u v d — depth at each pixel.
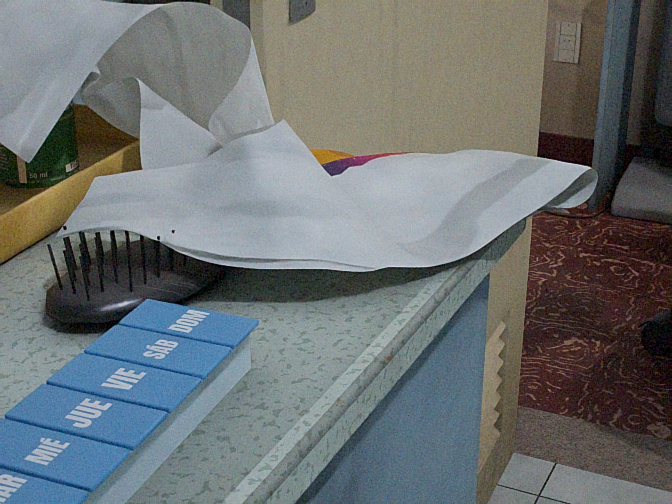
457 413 0.624
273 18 0.801
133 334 0.426
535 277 2.538
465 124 1.295
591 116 3.179
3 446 0.356
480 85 1.327
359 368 0.450
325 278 0.527
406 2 1.048
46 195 0.560
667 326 2.166
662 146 2.956
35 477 0.344
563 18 3.110
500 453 1.786
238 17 0.796
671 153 2.946
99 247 0.496
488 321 1.560
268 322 0.486
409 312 0.495
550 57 3.167
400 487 0.555
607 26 2.714
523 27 1.471
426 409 0.571
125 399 0.383
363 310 0.497
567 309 2.392
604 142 2.866
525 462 1.876
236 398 0.429
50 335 0.475
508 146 1.501
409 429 0.551
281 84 0.831
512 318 1.701
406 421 0.545
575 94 3.175
